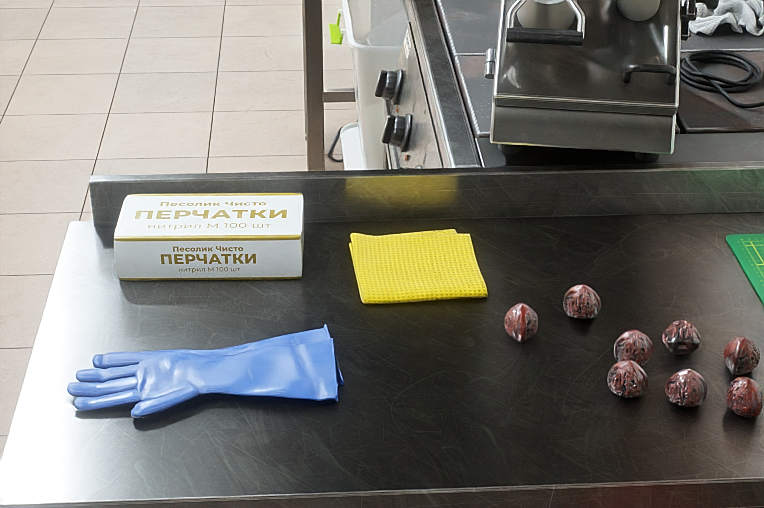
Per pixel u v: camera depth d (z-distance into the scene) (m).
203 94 4.379
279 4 5.131
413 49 2.435
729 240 1.775
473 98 2.006
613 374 1.466
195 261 1.665
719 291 1.669
